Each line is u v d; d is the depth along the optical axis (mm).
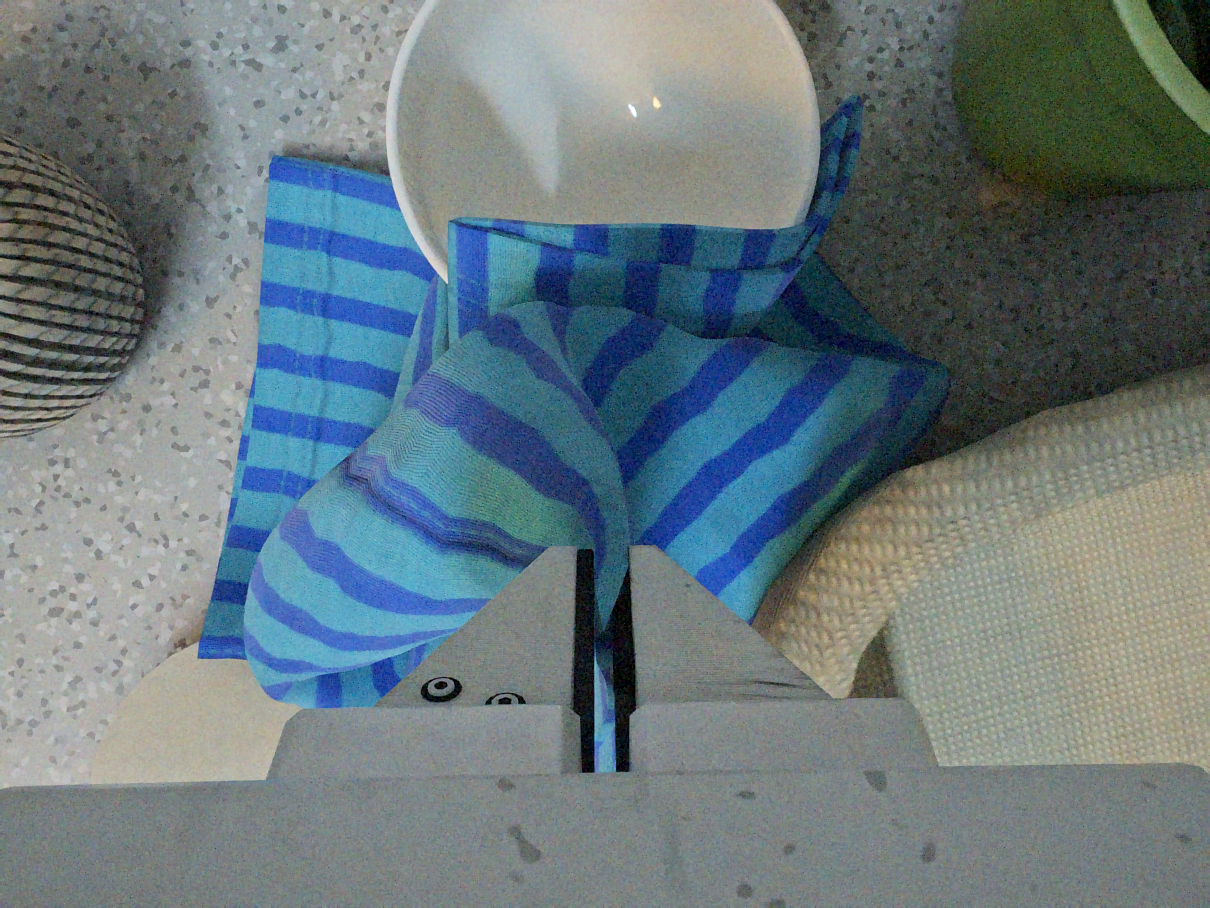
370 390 260
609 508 116
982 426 279
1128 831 58
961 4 273
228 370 261
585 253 189
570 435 127
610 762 143
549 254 188
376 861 56
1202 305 283
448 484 136
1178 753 273
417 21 199
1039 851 57
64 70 254
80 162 255
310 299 258
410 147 214
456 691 89
